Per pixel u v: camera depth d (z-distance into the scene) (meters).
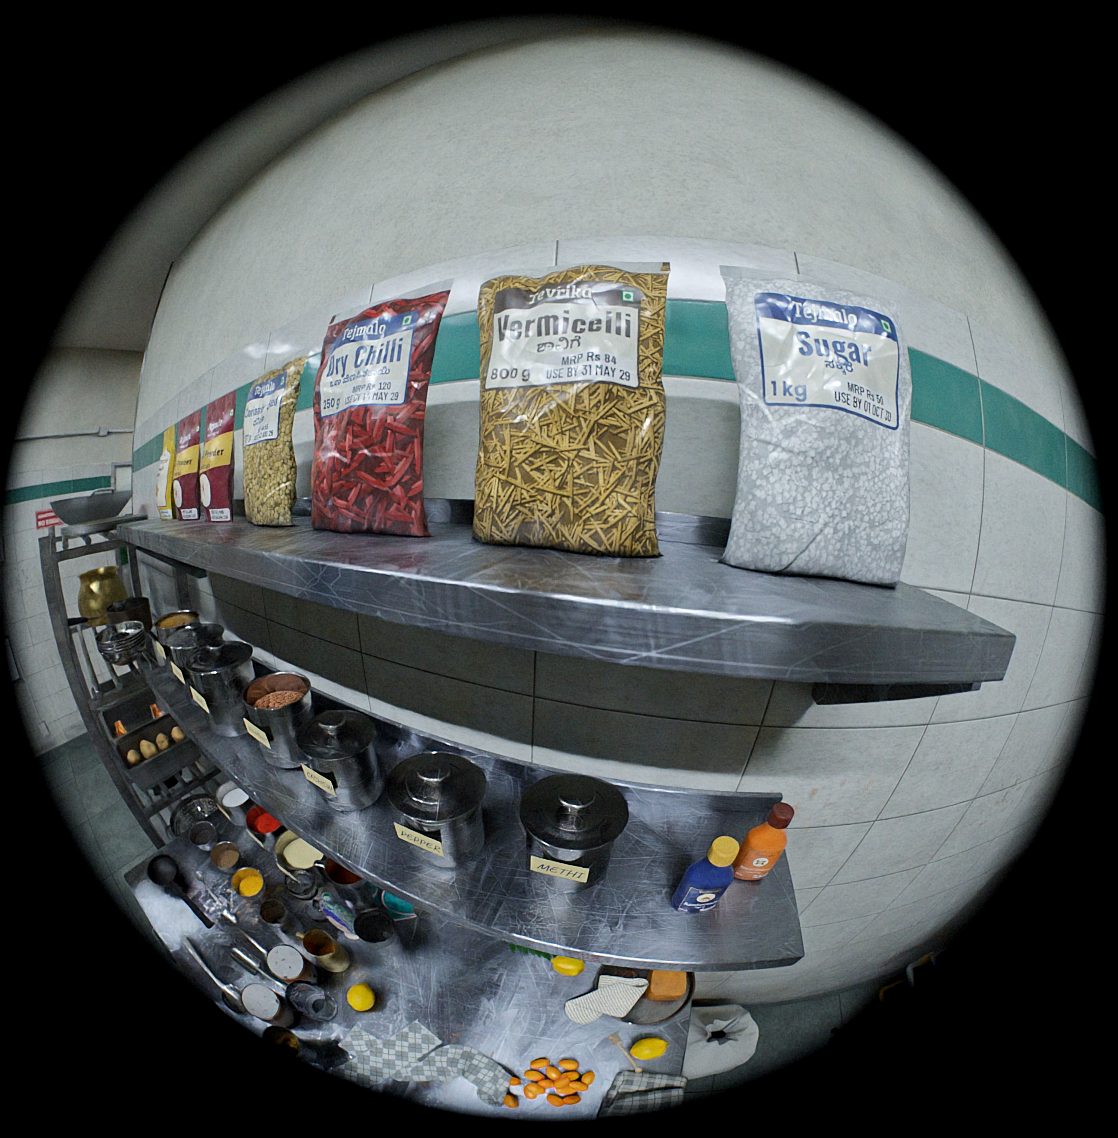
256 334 0.522
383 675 0.541
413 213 0.391
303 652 0.598
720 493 0.366
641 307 0.229
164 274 0.719
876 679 0.127
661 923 0.250
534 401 0.245
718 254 0.305
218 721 0.415
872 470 0.188
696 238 0.307
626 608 0.155
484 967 0.450
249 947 0.300
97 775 0.837
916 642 0.118
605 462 0.246
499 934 0.246
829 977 0.432
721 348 0.333
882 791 0.352
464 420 0.427
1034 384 0.163
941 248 0.180
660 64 0.199
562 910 0.274
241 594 0.642
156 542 0.307
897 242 0.214
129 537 0.371
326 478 0.298
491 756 0.491
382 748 0.511
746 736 0.402
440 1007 0.332
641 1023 0.303
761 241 0.288
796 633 0.136
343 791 0.360
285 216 0.458
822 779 0.380
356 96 0.320
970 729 0.290
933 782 0.319
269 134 0.323
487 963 0.461
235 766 0.374
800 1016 0.412
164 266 0.665
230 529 0.335
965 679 0.108
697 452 0.364
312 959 0.351
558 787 0.348
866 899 0.375
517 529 0.271
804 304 0.186
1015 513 0.230
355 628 0.540
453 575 0.183
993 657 0.100
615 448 0.243
